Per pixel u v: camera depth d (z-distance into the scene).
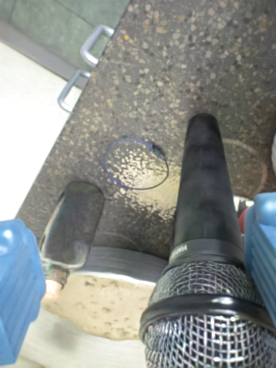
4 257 0.101
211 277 0.112
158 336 0.106
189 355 0.096
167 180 0.264
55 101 0.908
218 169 0.169
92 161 0.260
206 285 0.108
